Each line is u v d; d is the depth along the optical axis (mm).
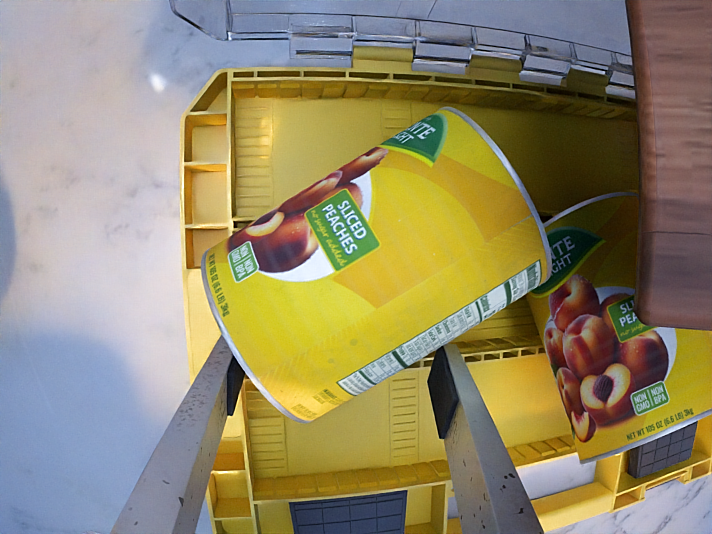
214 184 214
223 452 219
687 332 152
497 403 246
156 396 215
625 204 182
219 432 134
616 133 255
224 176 215
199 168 203
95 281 208
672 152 51
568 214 188
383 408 234
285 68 198
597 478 260
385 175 145
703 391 140
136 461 214
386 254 137
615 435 152
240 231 162
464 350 224
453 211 136
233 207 208
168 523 84
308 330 138
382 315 139
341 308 138
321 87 211
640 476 249
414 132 154
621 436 150
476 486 115
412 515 240
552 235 191
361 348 142
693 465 254
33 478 203
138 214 211
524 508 103
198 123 207
